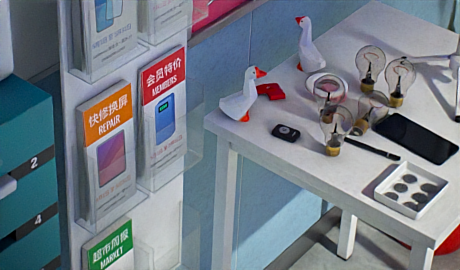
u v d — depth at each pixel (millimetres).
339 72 2124
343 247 2698
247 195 2353
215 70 2048
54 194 1305
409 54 2192
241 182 2308
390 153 1891
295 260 2699
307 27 2084
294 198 2559
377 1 2374
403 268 2702
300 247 2694
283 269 2658
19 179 1241
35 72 1627
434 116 2010
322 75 2070
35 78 1630
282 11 2174
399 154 1907
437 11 2856
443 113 2020
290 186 2516
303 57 2102
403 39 2241
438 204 1795
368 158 1893
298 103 2028
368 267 2700
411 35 2256
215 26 1958
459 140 1950
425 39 2245
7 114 1197
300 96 2048
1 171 1208
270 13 2137
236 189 2300
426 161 1893
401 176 1851
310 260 2713
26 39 1583
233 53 2079
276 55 2222
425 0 2760
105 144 1584
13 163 1220
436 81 2112
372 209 1786
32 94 1232
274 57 2219
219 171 2043
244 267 2477
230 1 1990
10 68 1248
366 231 2814
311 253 2735
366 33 2256
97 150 1573
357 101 2042
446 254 2753
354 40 2230
